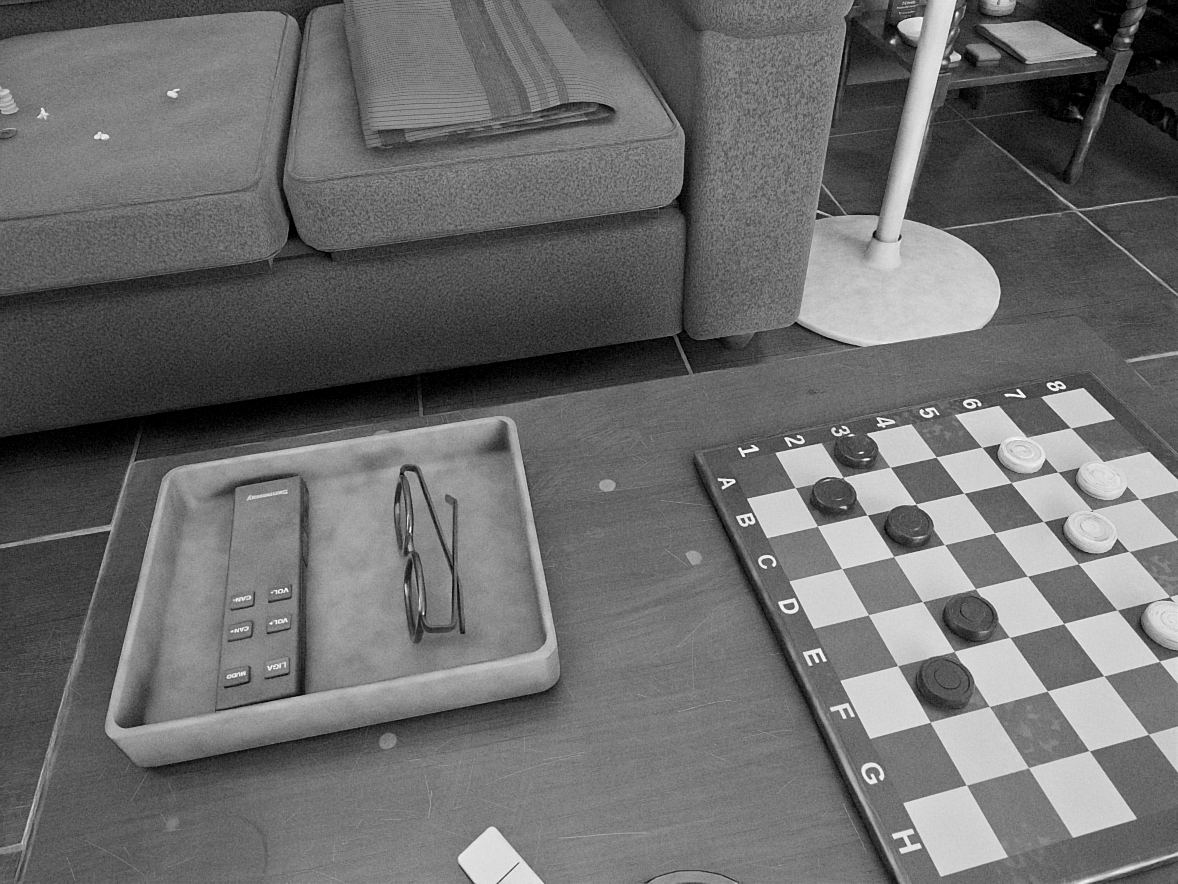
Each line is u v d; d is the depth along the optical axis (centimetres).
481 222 104.1
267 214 99.7
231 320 111.3
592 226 111.1
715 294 120.2
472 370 136.1
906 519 54.3
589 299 119.7
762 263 118.0
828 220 160.6
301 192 97.8
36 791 89.4
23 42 129.7
